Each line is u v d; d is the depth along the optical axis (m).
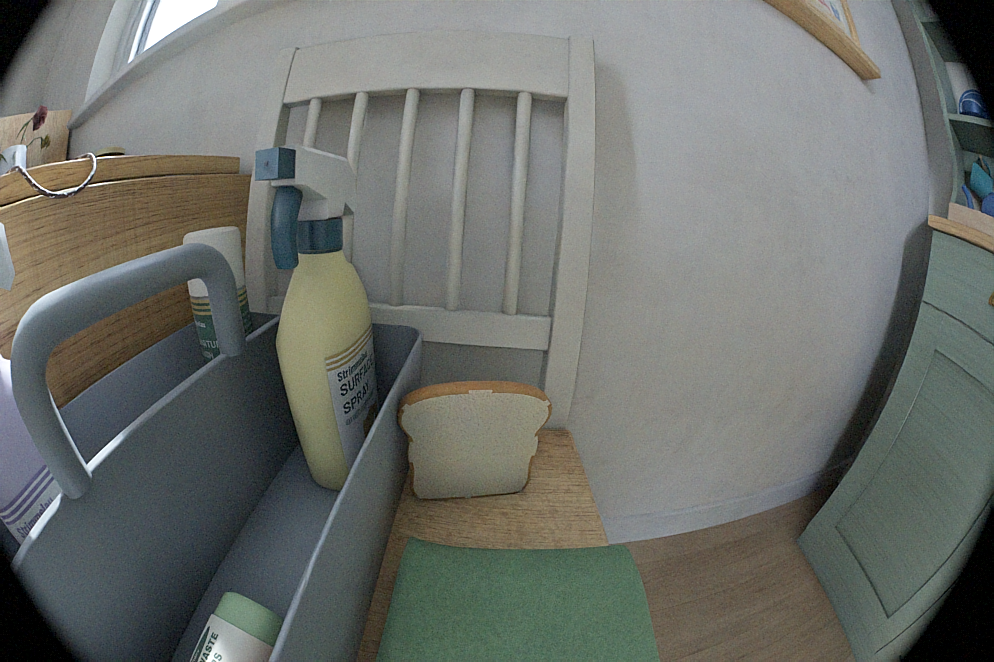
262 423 0.215
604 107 0.334
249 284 0.315
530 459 0.240
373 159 0.364
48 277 0.079
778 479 0.568
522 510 0.236
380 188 0.376
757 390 0.467
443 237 0.396
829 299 0.401
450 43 0.270
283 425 0.246
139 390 0.171
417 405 0.203
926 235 0.307
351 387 0.211
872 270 0.371
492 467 0.235
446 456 0.223
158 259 0.110
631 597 0.140
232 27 0.273
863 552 0.223
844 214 0.343
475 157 0.362
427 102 0.339
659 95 0.322
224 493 0.157
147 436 0.101
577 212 0.299
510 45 0.270
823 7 0.178
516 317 0.325
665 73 0.309
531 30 0.301
